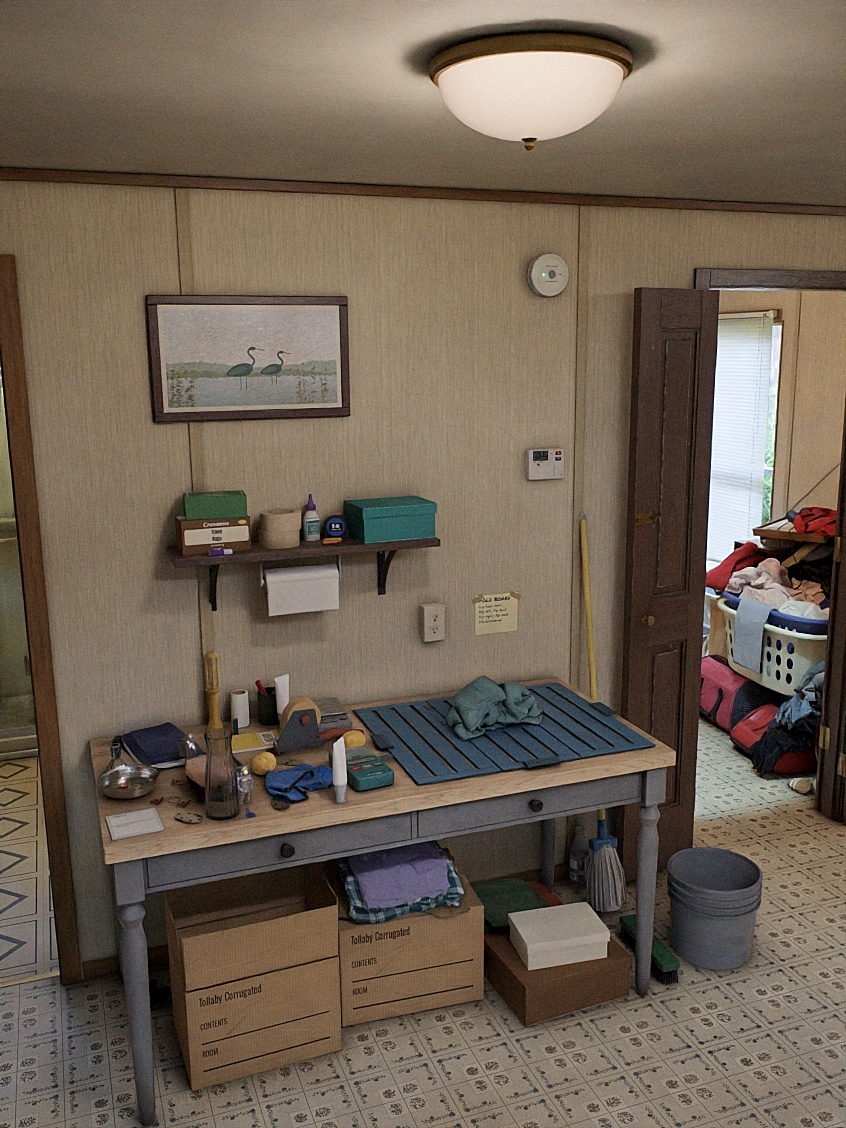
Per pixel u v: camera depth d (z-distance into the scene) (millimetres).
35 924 3338
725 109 2010
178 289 2753
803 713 4341
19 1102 2544
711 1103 2514
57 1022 2847
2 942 3238
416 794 2512
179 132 2163
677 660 3490
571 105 1578
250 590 2986
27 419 2673
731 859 3218
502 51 1510
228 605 2972
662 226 3225
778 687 4659
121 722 2929
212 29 1476
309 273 2867
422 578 3172
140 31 1482
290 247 2835
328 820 2434
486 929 3152
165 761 2692
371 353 2974
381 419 3024
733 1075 2610
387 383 3009
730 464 6109
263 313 2827
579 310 3174
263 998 2601
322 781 2584
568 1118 2471
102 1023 2840
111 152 2370
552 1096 2544
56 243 2626
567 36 1496
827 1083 2578
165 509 2855
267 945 2573
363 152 2404
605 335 3229
